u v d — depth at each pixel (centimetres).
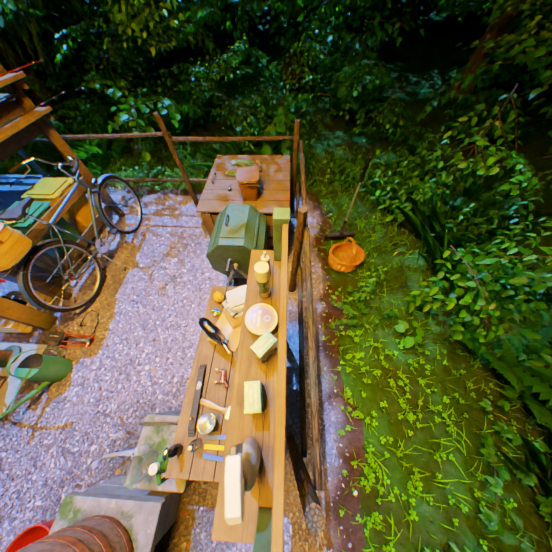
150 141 366.3
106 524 95.9
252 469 41.6
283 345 46.8
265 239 156.5
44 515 130.7
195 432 86.1
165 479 94.7
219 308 117.3
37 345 188.5
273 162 208.5
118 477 136.5
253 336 70.1
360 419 154.7
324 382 168.9
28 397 154.0
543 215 225.1
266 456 53.0
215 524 46.8
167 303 210.8
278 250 81.5
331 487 135.2
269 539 37.7
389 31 320.6
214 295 115.5
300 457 97.9
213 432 86.3
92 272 234.3
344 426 152.6
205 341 107.2
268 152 275.9
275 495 33.7
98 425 156.0
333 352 181.4
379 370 167.7
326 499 132.4
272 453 53.3
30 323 182.4
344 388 161.3
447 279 196.8
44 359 158.5
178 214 285.2
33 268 200.3
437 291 168.9
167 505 117.8
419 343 168.6
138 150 379.7
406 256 225.7
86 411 160.6
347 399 161.8
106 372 175.9
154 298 214.0
